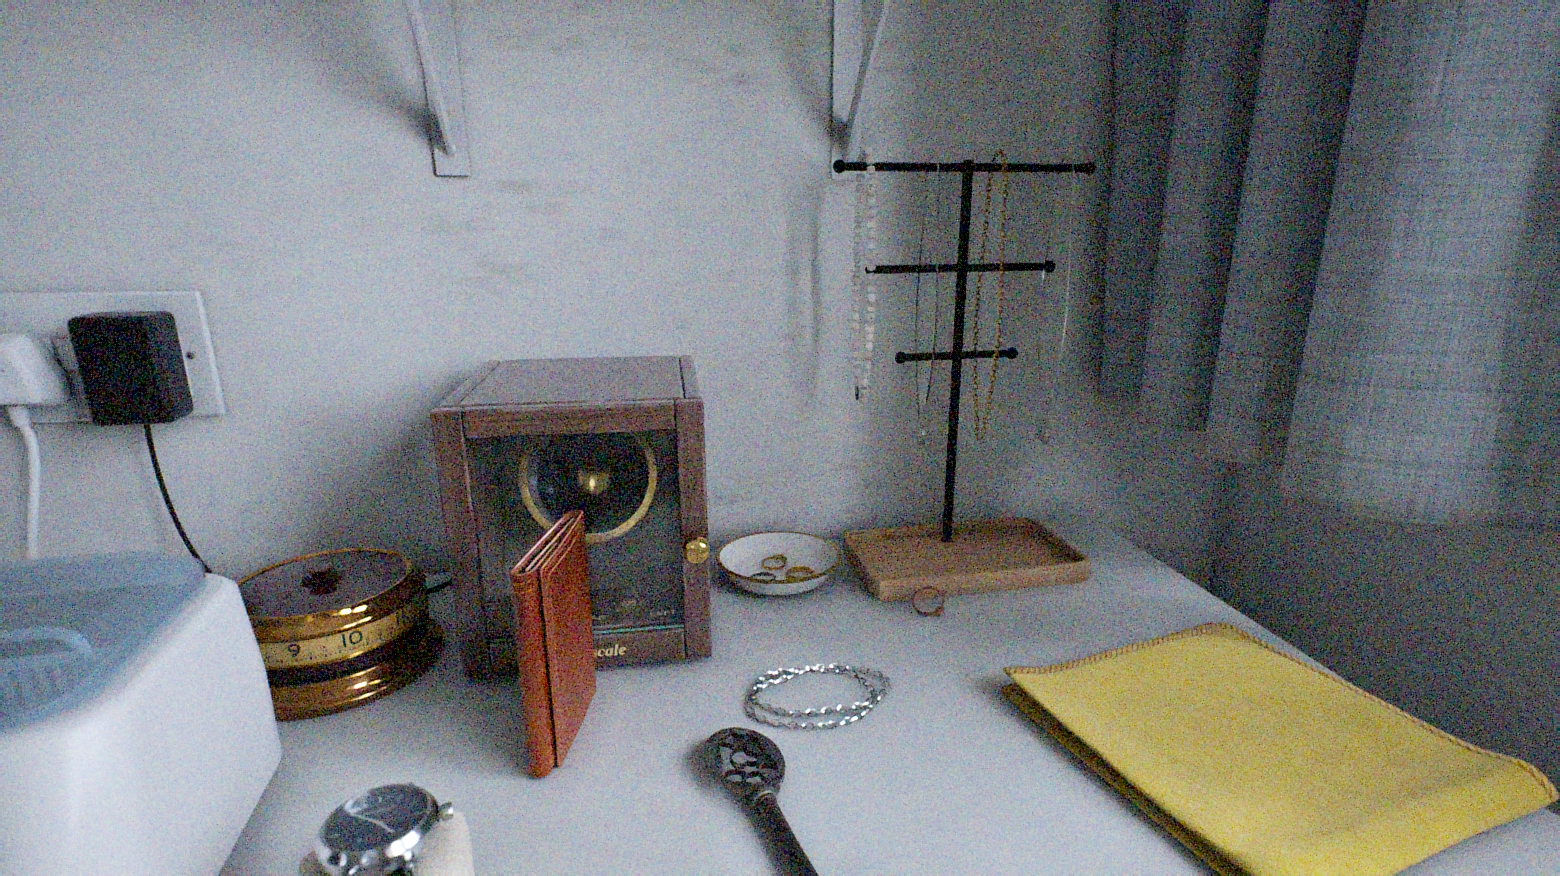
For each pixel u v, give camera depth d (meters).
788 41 0.597
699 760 0.418
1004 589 0.602
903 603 0.583
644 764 0.415
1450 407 0.389
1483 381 0.385
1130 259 0.644
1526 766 0.395
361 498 0.623
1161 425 0.576
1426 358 0.386
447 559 0.649
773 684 0.482
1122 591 0.602
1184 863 0.354
